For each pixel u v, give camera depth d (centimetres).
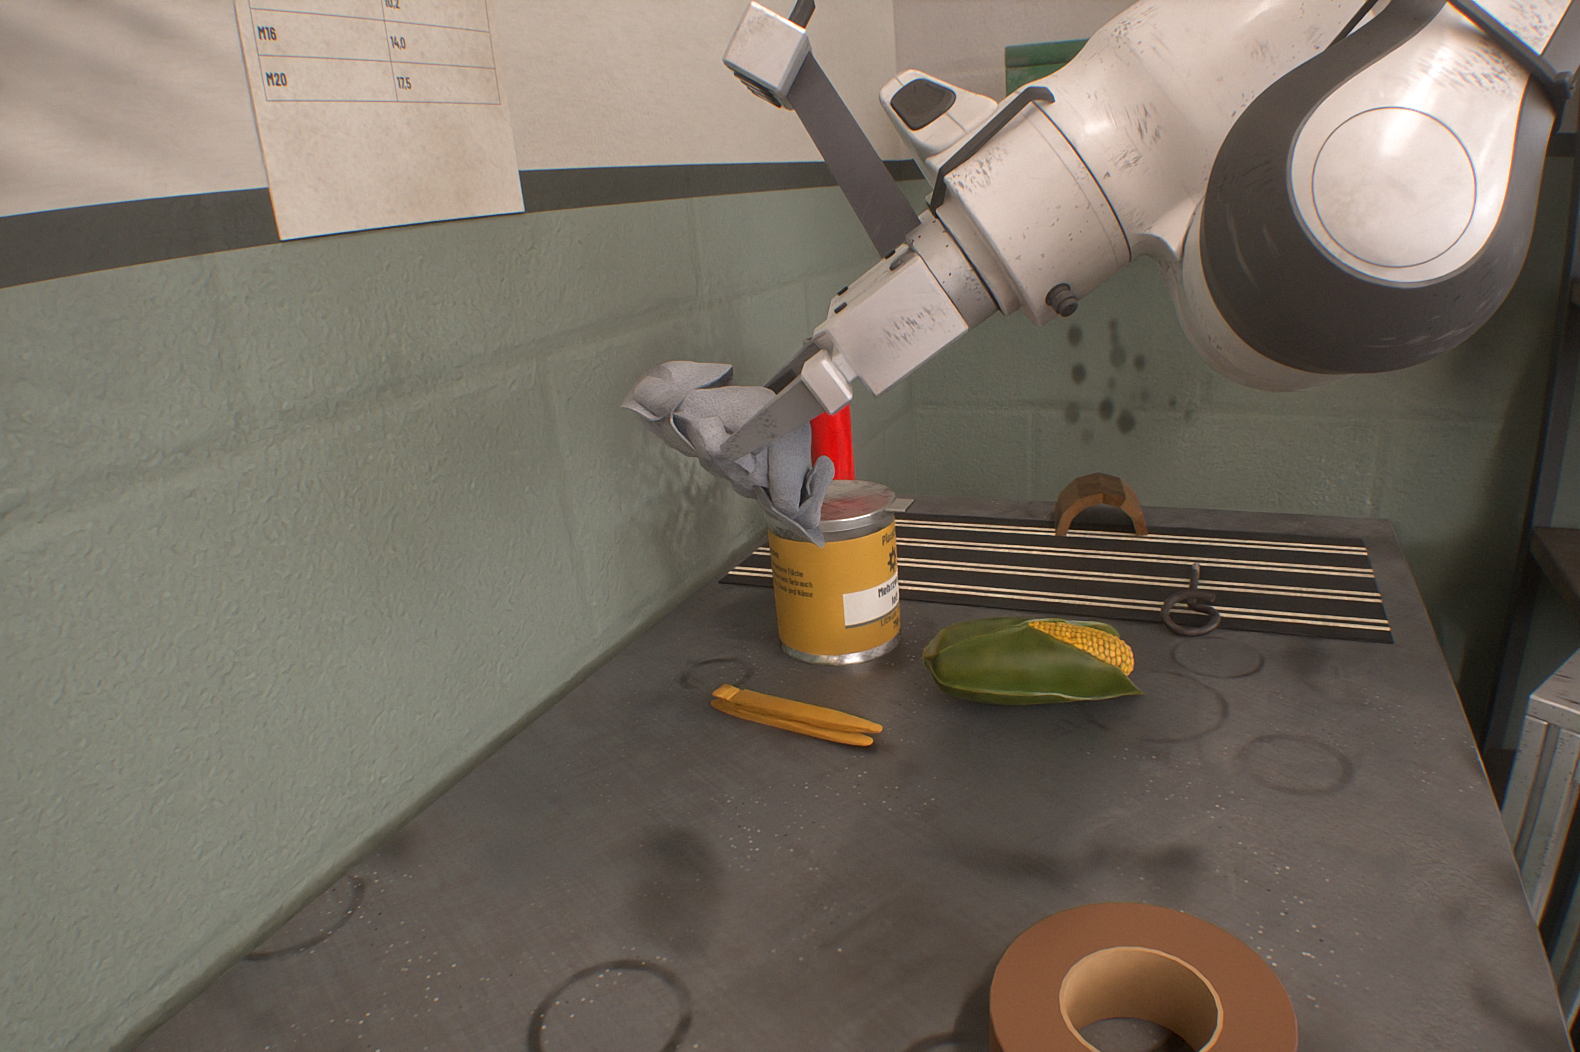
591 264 75.5
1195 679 67.8
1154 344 138.7
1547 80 25.9
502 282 66.3
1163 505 147.0
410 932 49.4
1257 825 52.3
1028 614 79.9
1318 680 66.1
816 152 113.9
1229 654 70.7
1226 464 141.1
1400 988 40.5
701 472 94.1
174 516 45.5
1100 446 147.3
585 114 73.1
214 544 47.7
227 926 49.2
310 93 50.0
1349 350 28.7
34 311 38.2
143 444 43.6
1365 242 26.4
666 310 86.1
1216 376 137.1
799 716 64.8
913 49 135.8
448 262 61.4
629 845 55.2
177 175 43.7
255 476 49.7
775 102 40.6
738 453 40.4
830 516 70.6
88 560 41.5
